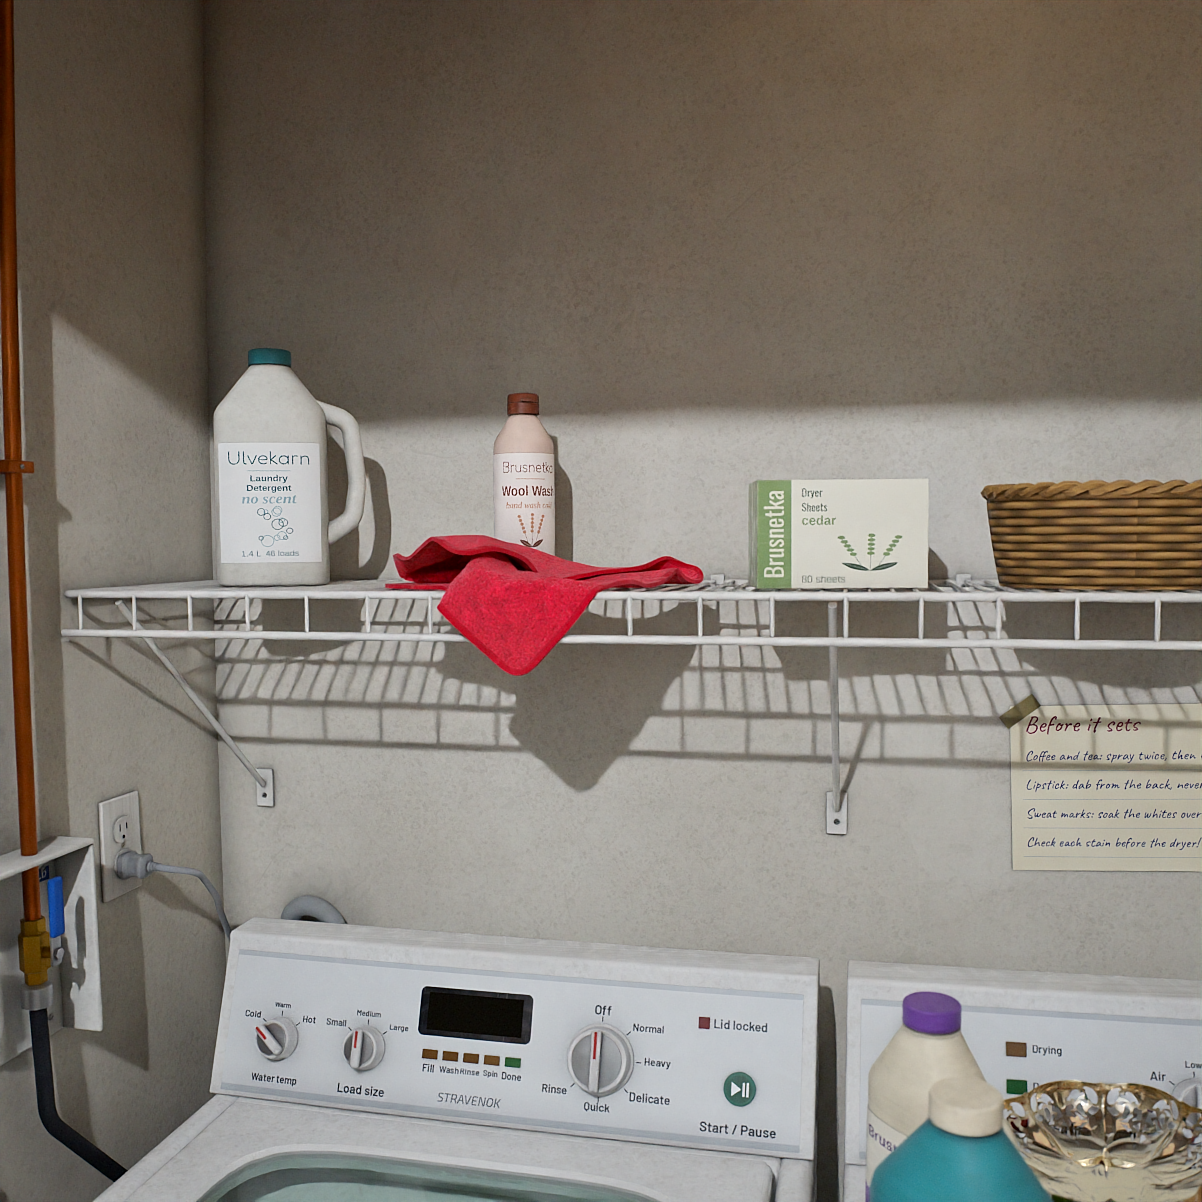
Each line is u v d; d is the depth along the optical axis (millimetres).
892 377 1305
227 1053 1307
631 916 1411
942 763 1318
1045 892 1301
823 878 1356
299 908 1458
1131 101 1230
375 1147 1172
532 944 1300
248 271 1472
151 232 1367
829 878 1355
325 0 1428
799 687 1349
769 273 1328
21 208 1148
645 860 1403
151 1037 1373
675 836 1393
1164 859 1268
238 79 1460
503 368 1405
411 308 1426
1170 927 1273
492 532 1421
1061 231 1255
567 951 1277
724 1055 1195
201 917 1482
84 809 1254
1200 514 1018
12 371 1095
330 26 1428
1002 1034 1145
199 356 1473
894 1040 951
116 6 1290
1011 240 1267
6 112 1080
